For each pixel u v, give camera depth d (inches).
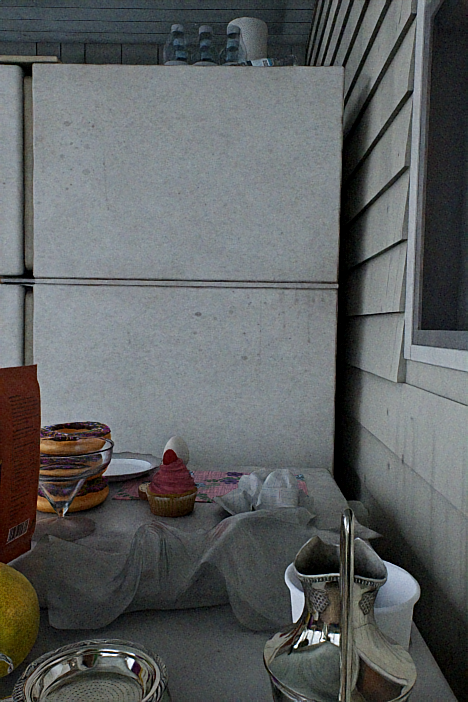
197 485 34.60
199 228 42.76
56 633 18.20
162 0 83.56
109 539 25.97
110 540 25.86
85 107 42.64
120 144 42.67
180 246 42.85
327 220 42.48
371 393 40.43
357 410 44.49
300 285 42.88
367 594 10.31
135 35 93.62
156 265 42.95
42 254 43.16
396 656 10.63
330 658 10.12
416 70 31.64
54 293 43.25
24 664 16.59
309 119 42.23
